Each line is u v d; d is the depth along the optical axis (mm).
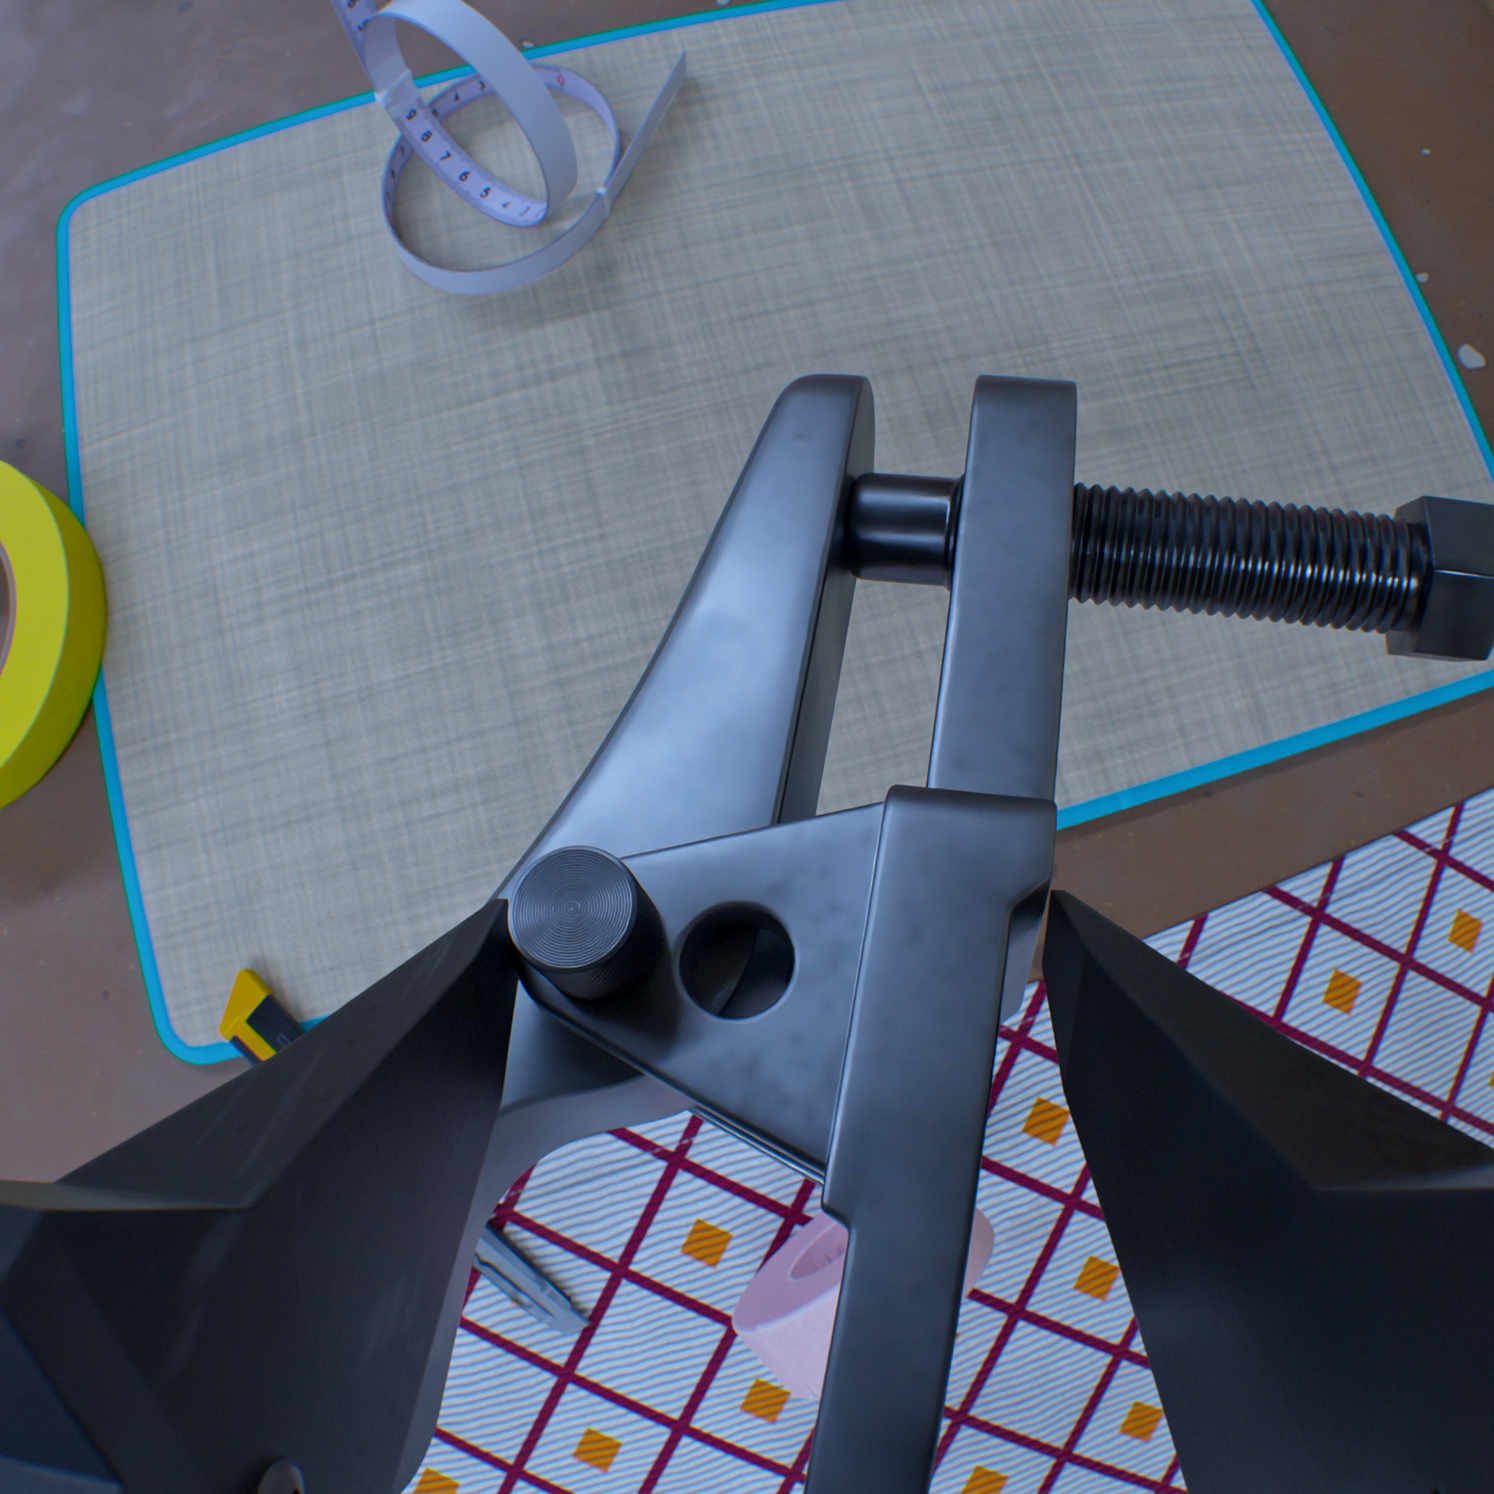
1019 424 153
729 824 137
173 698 336
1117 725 349
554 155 313
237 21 384
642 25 385
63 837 330
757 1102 114
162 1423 57
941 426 362
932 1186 101
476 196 368
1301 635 357
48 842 330
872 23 390
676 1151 323
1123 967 104
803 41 387
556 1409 308
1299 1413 69
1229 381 371
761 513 157
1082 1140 111
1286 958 340
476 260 365
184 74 379
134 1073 320
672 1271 317
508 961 123
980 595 142
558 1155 321
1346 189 390
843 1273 99
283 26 384
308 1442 74
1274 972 339
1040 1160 327
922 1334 95
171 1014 320
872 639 350
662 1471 306
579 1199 319
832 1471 90
